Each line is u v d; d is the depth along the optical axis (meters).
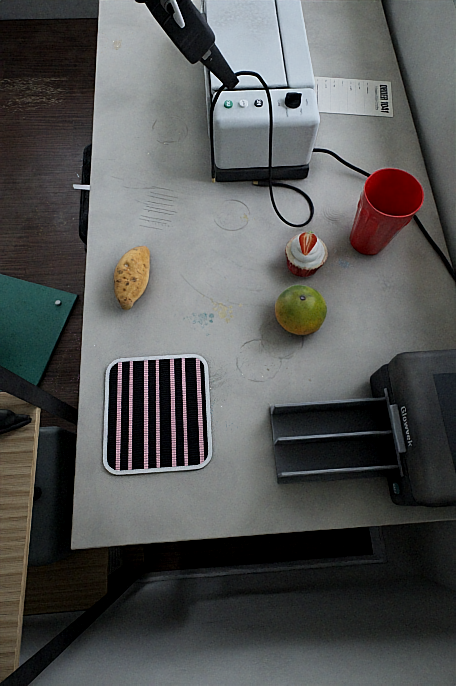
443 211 0.801
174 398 0.651
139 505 0.603
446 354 0.550
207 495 0.609
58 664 0.603
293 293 0.651
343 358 0.682
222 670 0.539
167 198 0.779
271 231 0.760
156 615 0.818
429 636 0.604
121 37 0.915
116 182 0.788
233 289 0.719
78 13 1.988
